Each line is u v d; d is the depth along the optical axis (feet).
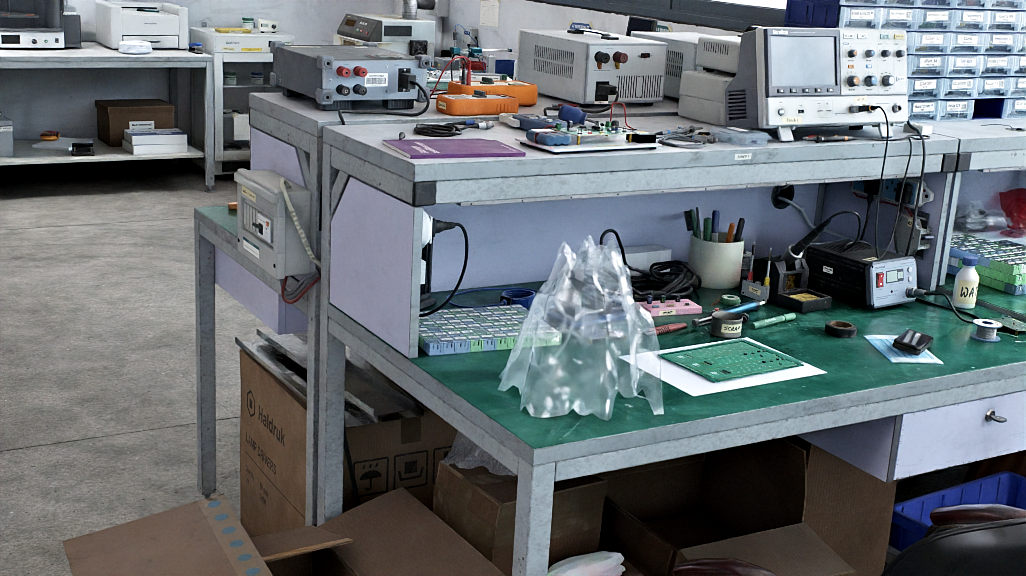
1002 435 7.808
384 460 9.146
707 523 9.729
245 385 10.328
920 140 8.699
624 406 6.572
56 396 13.310
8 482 11.286
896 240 9.143
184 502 11.101
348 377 9.671
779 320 8.130
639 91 9.357
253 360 10.105
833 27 9.000
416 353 7.113
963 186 10.771
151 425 12.708
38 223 20.392
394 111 8.505
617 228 9.047
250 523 10.534
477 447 9.538
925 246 9.078
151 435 12.467
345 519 8.369
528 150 7.407
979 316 8.586
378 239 7.309
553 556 8.367
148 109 23.634
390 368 7.313
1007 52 9.994
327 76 8.204
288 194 8.054
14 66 21.124
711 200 9.416
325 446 8.321
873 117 8.556
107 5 22.813
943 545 5.240
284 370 9.901
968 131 9.278
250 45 23.970
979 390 7.545
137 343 15.067
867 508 9.345
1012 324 8.330
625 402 6.629
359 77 8.321
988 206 11.001
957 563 5.254
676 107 9.529
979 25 9.681
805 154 8.188
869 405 7.086
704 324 8.035
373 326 7.485
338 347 8.172
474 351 7.276
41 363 14.233
